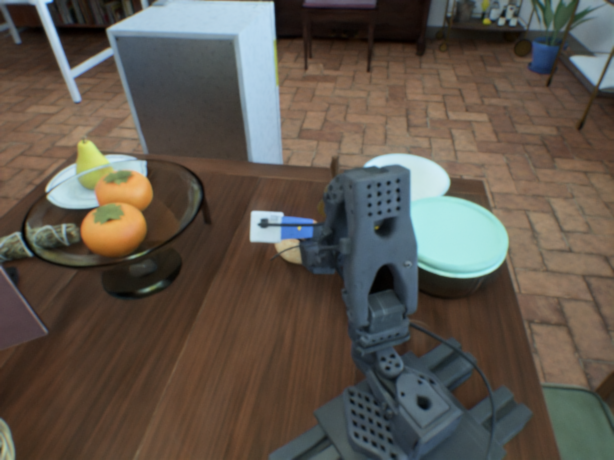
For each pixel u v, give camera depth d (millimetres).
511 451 435
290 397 485
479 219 604
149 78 1489
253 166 874
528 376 500
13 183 2219
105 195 564
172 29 1380
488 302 589
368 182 313
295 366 516
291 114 2808
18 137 2623
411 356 472
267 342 544
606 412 781
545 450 435
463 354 430
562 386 824
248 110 1512
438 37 4041
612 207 1987
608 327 1461
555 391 817
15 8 4136
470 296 598
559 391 817
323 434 413
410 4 3655
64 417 469
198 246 687
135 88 1526
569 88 3102
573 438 742
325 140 2526
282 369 513
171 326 565
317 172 852
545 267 1692
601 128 2607
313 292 608
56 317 578
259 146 1704
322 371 511
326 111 2837
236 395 488
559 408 788
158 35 1379
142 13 1559
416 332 552
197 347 539
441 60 3594
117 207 527
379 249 338
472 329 554
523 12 3836
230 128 1563
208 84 1462
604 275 1651
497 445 396
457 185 811
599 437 746
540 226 1887
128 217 520
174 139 1643
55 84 3307
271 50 1720
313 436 412
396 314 368
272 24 1692
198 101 1513
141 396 488
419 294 602
